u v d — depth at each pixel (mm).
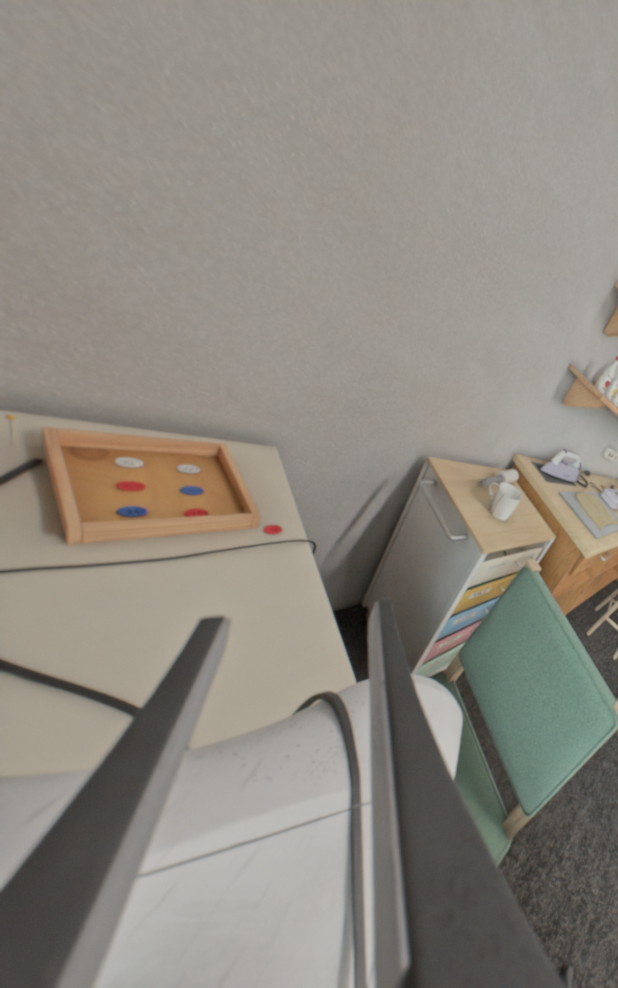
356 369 627
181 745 51
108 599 321
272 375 538
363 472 784
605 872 1038
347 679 414
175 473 441
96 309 379
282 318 502
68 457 374
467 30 454
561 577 1112
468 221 607
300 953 89
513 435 1136
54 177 316
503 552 1040
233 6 327
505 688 631
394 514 952
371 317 590
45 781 82
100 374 410
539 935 818
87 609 308
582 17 539
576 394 1189
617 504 1644
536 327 897
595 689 548
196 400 490
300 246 468
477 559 752
